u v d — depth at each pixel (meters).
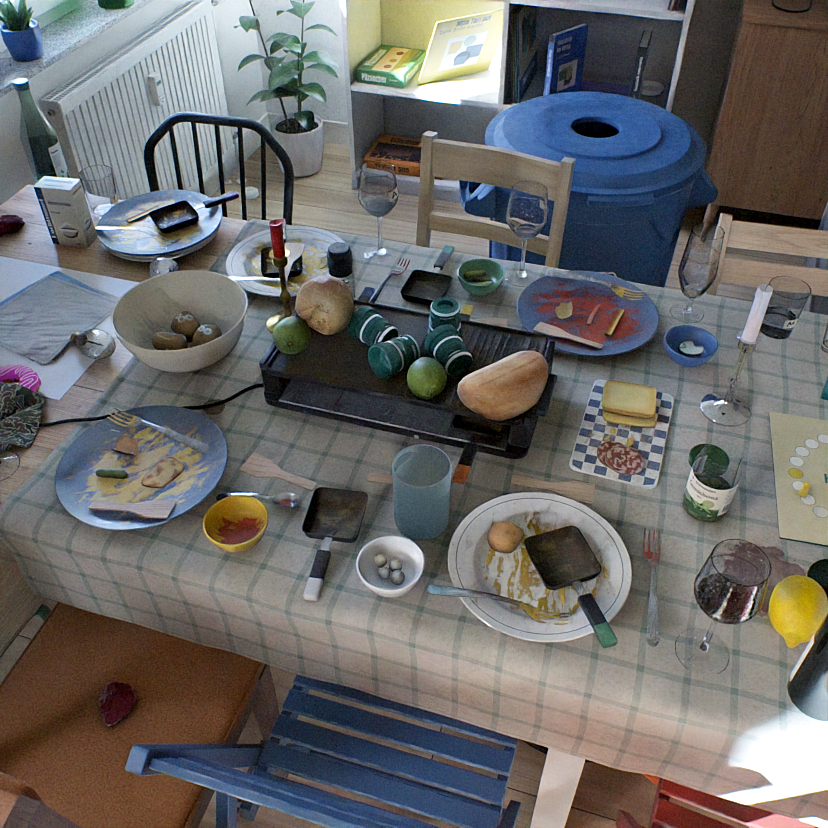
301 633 1.221
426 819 1.694
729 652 1.122
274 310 1.673
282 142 3.474
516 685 1.129
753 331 1.326
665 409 1.452
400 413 1.407
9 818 0.888
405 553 1.215
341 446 1.403
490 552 1.234
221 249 1.834
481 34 3.075
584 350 1.551
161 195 1.933
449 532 1.271
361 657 1.215
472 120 3.528
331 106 3.706
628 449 1.378
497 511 1.274
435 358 1.387
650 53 3.135
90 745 1.325
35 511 1.298
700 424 1.432
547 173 1.948
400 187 3.460
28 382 1.473
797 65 2.627
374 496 1.324
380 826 0.941
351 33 3.105
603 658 1.114
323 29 3.349
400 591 1.149
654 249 2.275
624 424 1.422
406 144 3.522
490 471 1.360
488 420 1.315
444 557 1.238
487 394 1.241
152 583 1.256
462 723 1.372
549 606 1.167
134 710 1.367
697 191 2.332
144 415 1.435
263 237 1.828
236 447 1.403
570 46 2.964
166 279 1.591
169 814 1.254
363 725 1.371
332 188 3.519
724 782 1.137
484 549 1.237
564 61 2.985
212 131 3.199
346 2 3.001
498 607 1.155
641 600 1.182
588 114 2.301
